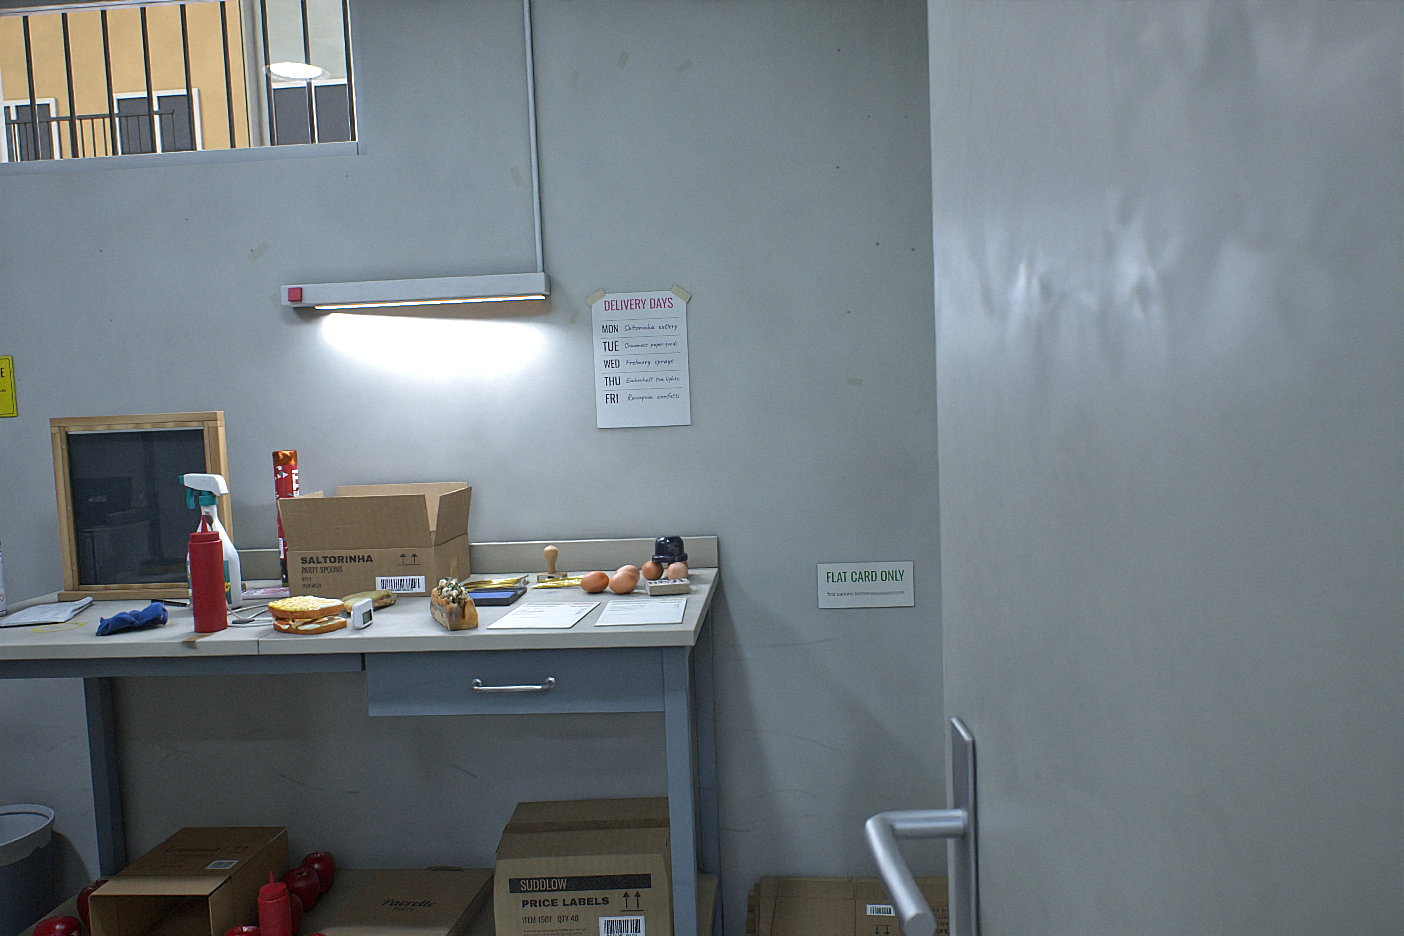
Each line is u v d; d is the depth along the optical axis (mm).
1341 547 242
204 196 2359
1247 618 287
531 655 1785
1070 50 407
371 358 2359
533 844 2045
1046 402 453
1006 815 546
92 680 2403
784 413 2297
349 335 2358
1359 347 232
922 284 2252
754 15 2235
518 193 2304
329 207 2339
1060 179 424
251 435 2394
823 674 2336
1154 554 347
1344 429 239
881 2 2213
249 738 2453
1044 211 446
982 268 551
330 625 1809
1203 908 321
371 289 2295
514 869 1990
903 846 2353
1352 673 240
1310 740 258
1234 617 294
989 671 570
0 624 1964
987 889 594
